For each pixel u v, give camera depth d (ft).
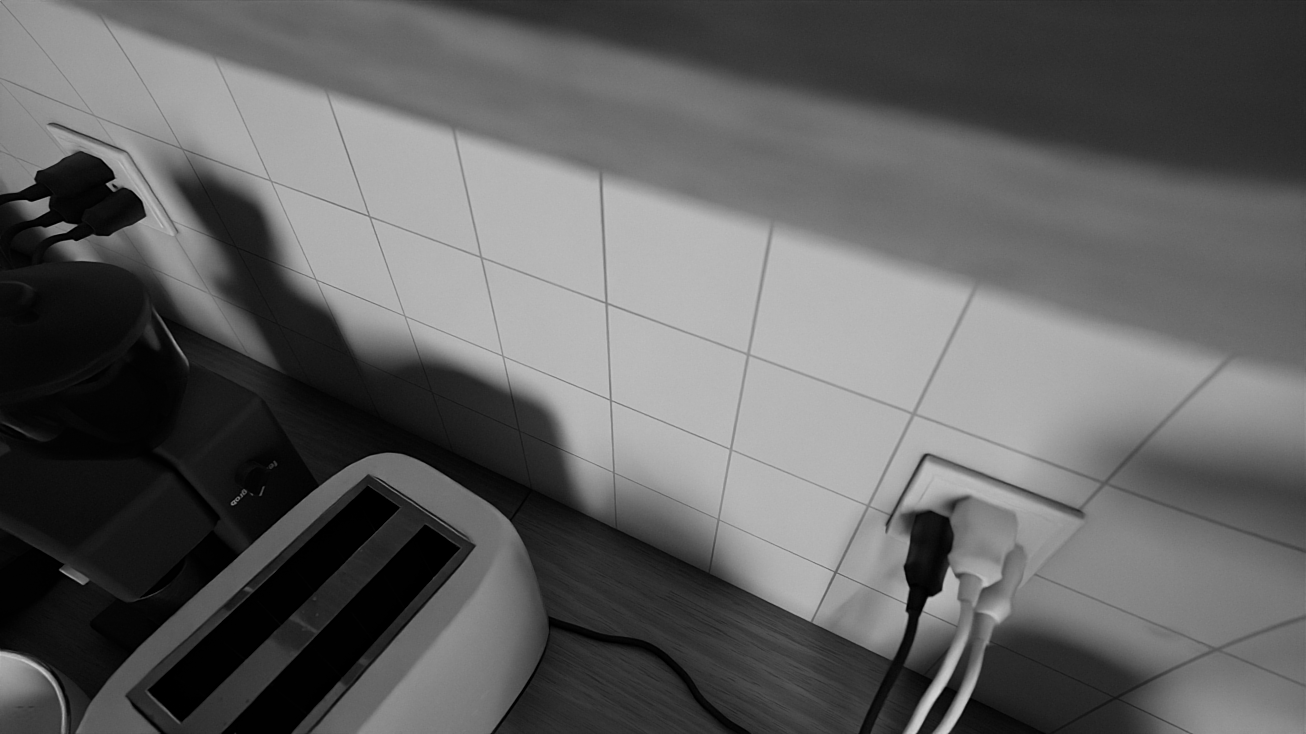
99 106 1.945
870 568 1.714
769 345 1.350
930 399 1.253
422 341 2.001
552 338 1.683
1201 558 1.213
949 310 1.109
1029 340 1.078
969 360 1.156
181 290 2.608
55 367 1.351
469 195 1.467
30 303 1.385
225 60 0.529
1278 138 0.302
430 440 2.473
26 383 1.327
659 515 2.048
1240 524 1.133
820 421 1.432
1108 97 0.333
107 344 1.392
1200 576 1.242
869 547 1.655
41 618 2.090
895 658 1.274
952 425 1.271
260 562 1.509
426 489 1.624
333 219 1.780
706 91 0.359
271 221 1.936
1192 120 0.316
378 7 0.424
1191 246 0.303
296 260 2.023
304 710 1.469
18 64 1.986
